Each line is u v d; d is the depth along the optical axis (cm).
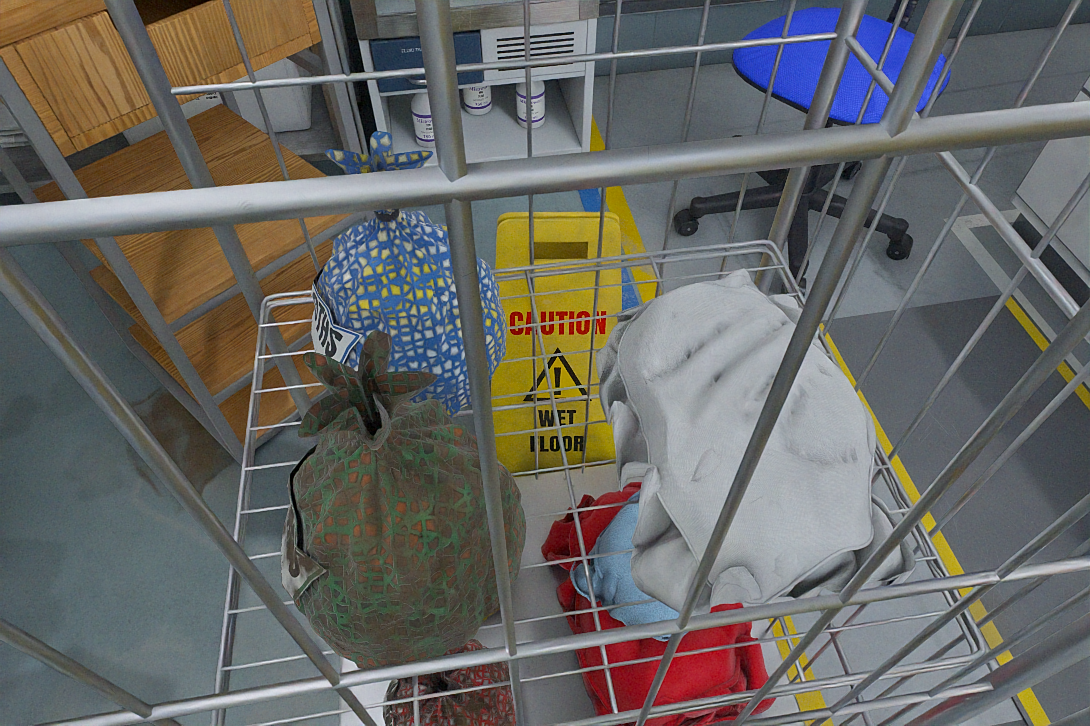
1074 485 157.9
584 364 137.6
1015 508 154.5
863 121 158.4
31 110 94.5
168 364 171.5
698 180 224.2
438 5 11.5
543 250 131.0
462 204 14.6
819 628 42.5
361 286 67.5
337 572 54.9
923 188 221.3
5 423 169.1
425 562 53.3
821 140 14.8
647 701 50.2
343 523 53.1
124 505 155.9
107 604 142.7
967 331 185.1
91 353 182.0
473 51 184.7
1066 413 169.5
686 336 73.9
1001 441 164.8
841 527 61.5
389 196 14.0
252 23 109.5
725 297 76.7
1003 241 206.5
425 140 212.6
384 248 67.8
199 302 129.6
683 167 14.6
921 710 130.5
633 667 109.2
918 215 213.6
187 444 165.3
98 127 101.4
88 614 141.6
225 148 155.5
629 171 14.4
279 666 135.3
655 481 65.6
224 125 160.7
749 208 203.2
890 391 173.5
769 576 61.1
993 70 262.0
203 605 142.5
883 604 142.3
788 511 61.2
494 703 101.8
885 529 64.1
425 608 55.2
